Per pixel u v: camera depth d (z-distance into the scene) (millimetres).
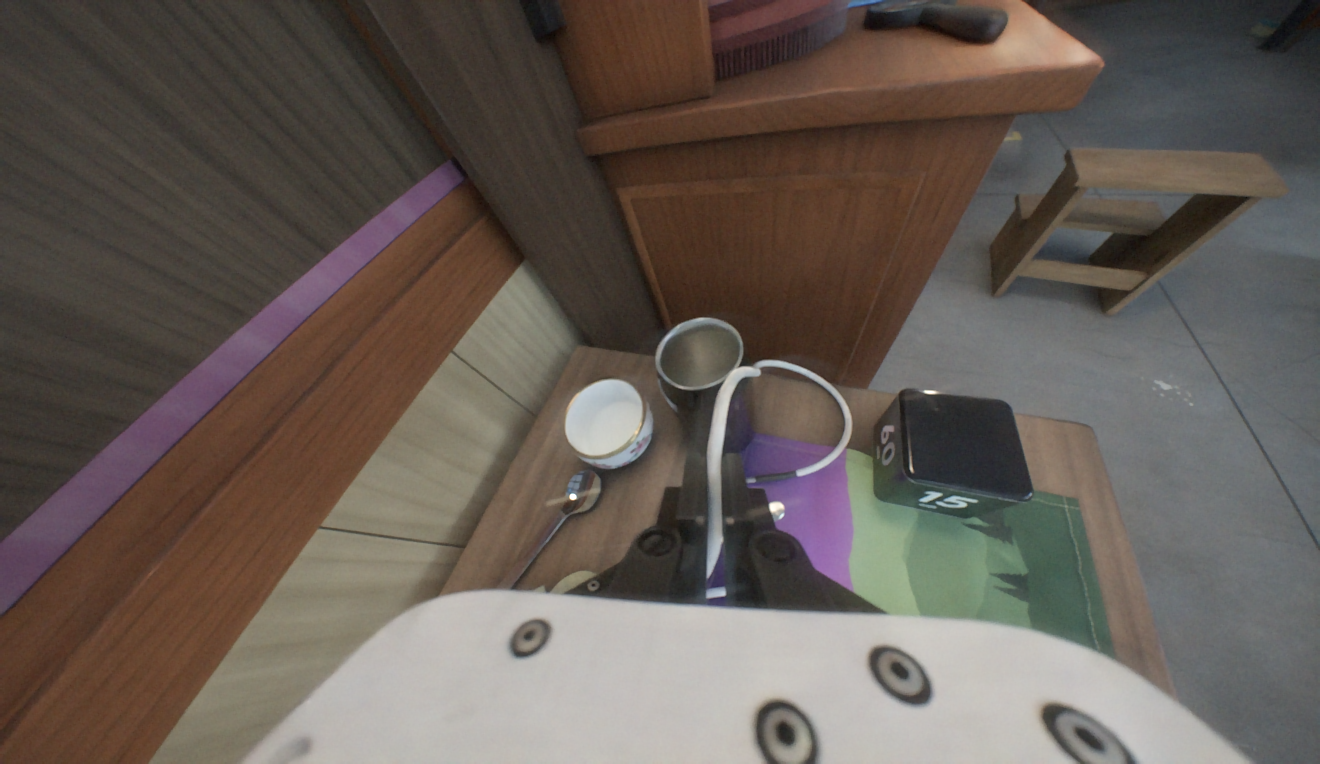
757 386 307
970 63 210
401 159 234
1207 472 682
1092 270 889
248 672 186
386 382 243
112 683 138
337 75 191
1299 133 1154
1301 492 615
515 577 256
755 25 276
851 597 60
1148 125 1399
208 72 145
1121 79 1671
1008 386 915
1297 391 712
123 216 132
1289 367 744
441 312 276
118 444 139
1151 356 852
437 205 265
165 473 154
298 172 184
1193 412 753
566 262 357
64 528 128
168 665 155
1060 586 177
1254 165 634
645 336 577
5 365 111
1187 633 560
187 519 163
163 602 152
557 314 416
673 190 379
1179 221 774
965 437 178
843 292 423
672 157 348
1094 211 931
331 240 205
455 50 210
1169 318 895
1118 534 182
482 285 309
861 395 277
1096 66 177
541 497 297
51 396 122
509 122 260
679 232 433
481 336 317
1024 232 980
